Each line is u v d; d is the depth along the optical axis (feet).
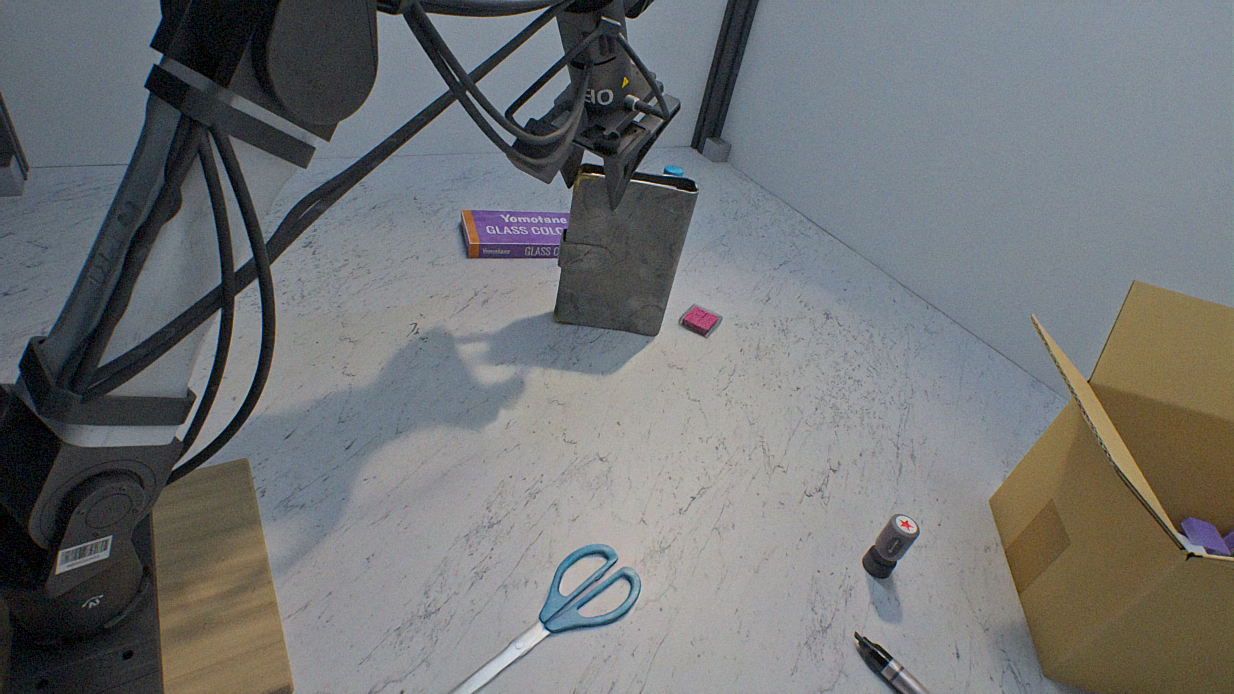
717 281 3.067
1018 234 2.867
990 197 2.940
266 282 1.111
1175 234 2.399
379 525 1.714
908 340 2.970
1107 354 1.870
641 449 2.111
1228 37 2.182
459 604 1.585
